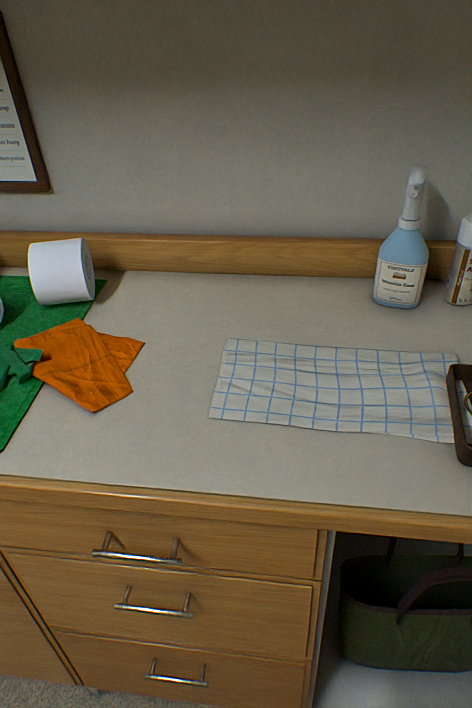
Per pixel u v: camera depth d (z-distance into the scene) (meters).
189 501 0.631
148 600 0.853
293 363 0.812
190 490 0.642
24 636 1.034
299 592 0.767
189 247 1.002
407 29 0.758
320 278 1.000
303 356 0.824
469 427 0.689
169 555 0.750
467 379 0.755
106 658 1.050
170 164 0.934
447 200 0.907
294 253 0.979
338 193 0.926
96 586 0.847
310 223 0.969
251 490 0.638
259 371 0.801
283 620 0.833
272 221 0.977
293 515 0.617
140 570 0.791
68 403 0.769
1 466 0.685
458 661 1.122
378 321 0.887
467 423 0.694
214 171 0.931
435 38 0.760
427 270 0.964
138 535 0.726
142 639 0.972
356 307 0.922
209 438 0.705
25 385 0.798
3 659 1.140
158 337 0.882
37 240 1.039
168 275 1.035
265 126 0.870
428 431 0.692
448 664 1.135
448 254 0.938
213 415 0.734
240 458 0.676
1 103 0.898
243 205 0.964
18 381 0.806
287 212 0.961
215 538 0.704
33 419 0.748
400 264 0.859
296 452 0.680
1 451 0.702
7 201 1.026
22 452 0.701
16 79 0.863
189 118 0.879
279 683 1.007
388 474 0.646
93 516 0.711
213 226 1.000
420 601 1.249
